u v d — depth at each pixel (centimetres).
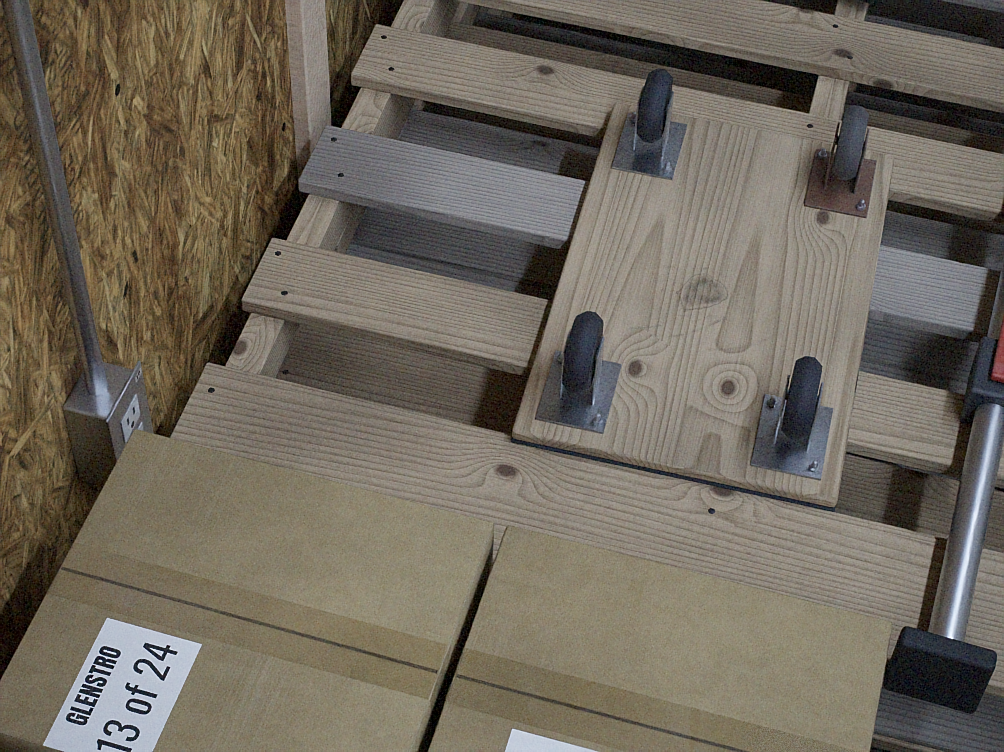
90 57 148.4
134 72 158.0
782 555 167.7
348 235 203.1
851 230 190.8
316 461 172.9
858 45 211.6
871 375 181.2
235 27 179.9
